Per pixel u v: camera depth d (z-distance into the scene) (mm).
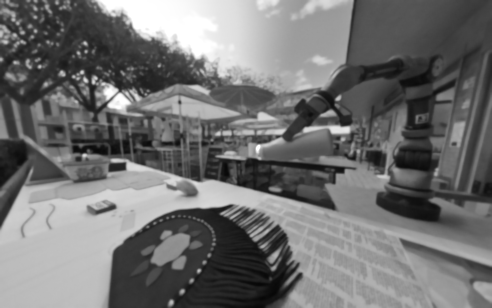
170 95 2603
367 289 200
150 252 216
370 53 2877
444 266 238
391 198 547
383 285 205
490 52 1590
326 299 186
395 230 335
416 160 486
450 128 2164
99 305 177
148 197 599
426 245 287
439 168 2289
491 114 459
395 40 2502
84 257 248
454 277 219
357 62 3208
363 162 6249
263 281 179
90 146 3754
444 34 2350
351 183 3064
